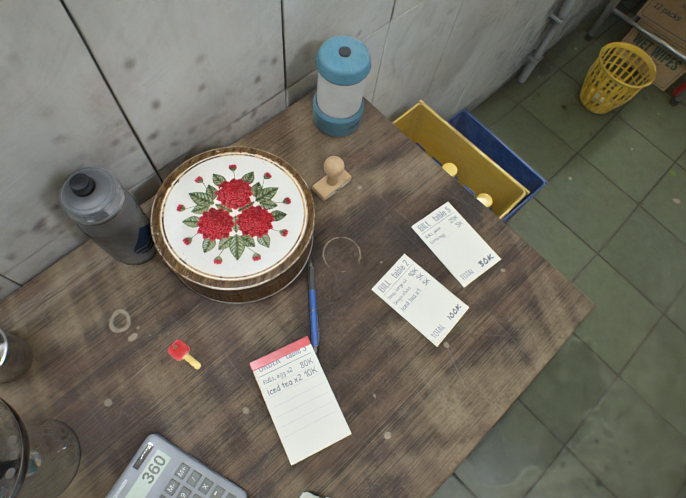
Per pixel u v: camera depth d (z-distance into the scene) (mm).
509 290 691
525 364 650
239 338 630
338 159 669
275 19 611
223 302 646
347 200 727
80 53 444
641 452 1340
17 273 613
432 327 658
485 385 634
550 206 1643
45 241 608
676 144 1809
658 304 1531
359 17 749
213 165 642
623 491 1294
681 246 1627
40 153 497
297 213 625
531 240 1583
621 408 1385
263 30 610
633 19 1811
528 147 1735
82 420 573
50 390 583
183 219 607
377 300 667
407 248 704
